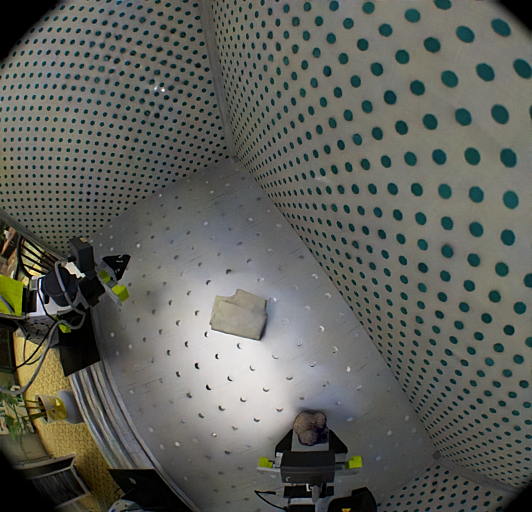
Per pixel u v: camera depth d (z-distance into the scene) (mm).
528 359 51
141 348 340
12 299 101
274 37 133
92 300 250
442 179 104
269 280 411
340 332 362
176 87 301
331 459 139
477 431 97
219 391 312
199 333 362
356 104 131
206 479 208
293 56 141
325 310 382
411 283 189
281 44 137
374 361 333
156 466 197
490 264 89
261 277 413
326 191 260
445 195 108
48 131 155
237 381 323
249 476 221
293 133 247
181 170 525
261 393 313
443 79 55
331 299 392
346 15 61
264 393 313
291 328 368
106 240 463
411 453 217
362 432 268
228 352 347
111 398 249
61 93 116
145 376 313
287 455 155
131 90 240
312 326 369
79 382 252
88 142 265
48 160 204
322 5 62
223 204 499
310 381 322
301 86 170
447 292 142
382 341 309
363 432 265
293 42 124
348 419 290
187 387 312
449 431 161
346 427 274
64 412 482
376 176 166
